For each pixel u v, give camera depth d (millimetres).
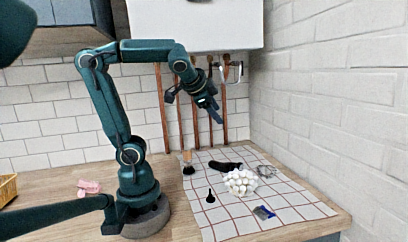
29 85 838
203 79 488
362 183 487
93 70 426
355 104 484
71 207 270
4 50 117
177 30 637
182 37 644
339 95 523
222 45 676
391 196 426
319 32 562
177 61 436
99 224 554
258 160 857
